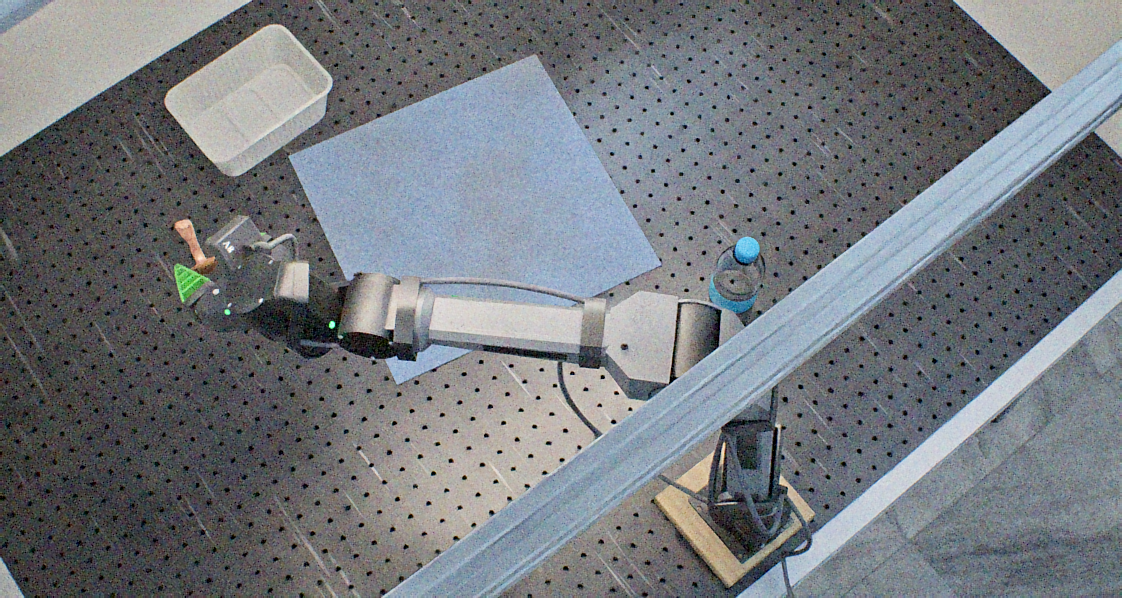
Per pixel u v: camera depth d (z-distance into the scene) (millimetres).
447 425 1567
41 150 1726
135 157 1722
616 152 1733
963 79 1794
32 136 1735
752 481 1330
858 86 1785
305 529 1509
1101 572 2238
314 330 1193
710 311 1154
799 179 1719
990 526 2274
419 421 1568
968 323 1633
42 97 1694
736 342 742
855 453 1558
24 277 1643
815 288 758
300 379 1589
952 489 2304
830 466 1551
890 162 1734
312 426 1563
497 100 1762
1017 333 1628
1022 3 1734
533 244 1670
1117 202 1713
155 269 1650
